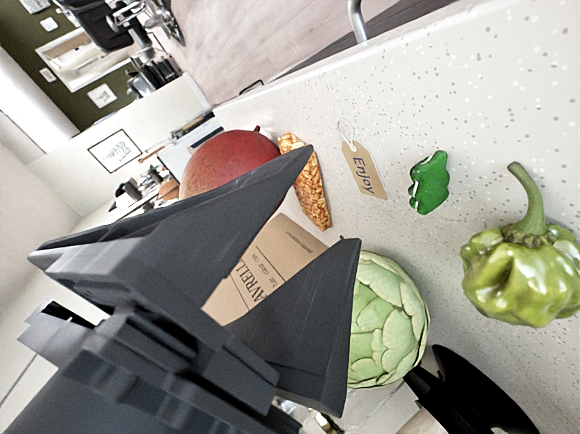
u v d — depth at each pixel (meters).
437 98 0.106
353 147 0.174
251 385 0.076
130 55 11.226
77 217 4.269
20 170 3.753
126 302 0.066
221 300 0.420
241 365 0.074
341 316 0.120
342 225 0.292
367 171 0.179
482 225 0.128
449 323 0.228
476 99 0.094
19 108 5.202
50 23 7.134
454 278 0.177
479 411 0.242
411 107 0.118
